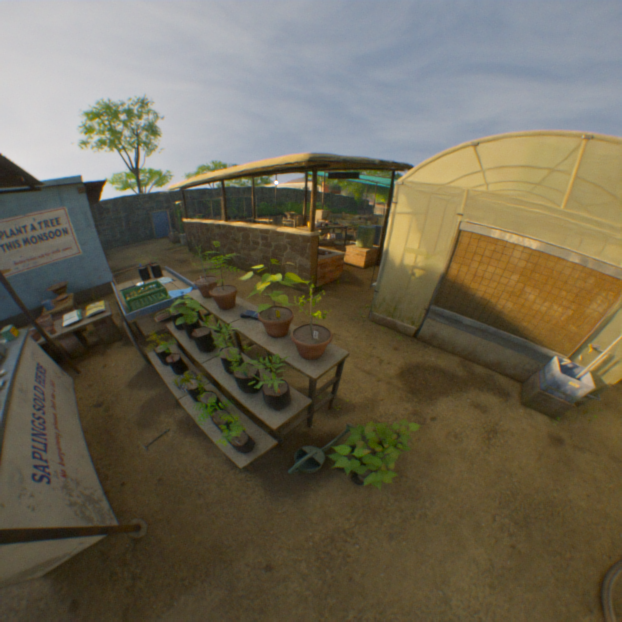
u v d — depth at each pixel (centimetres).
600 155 67.5
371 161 277.1
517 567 45.8
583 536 48.5
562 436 120.2
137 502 81.7
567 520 60.0
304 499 102.6
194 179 370.1
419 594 44.1
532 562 45.8
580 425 124.9
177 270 463.4
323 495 105.5
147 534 64.9
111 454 107.7
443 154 143.2
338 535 79.6
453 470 115.1
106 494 79.7
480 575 47.0
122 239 762.0
